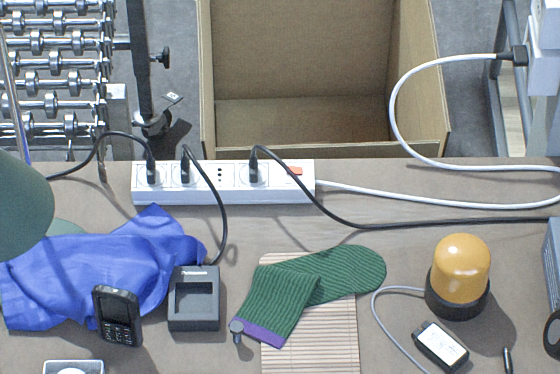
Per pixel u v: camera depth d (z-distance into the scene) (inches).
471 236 76.60
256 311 78.37
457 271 75.39
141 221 82.22
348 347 77.15
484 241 81.62
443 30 131.91
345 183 84.08
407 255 81.01
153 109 120.13
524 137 108.97
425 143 94.33
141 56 113.75
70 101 91.34
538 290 79.63
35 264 78.66
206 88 100.01
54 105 90.74
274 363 76.53
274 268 79.02
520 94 111.21
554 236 77.76
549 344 73.43
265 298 78.71
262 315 78.17
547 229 79.08
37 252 78.96
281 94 125.77
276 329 77.64
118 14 132.93
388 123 124.54
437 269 76.20
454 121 125.33
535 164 85.00
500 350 77.29
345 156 95.03
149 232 81.69
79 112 125.74
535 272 80.35
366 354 77.09
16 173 62.21
